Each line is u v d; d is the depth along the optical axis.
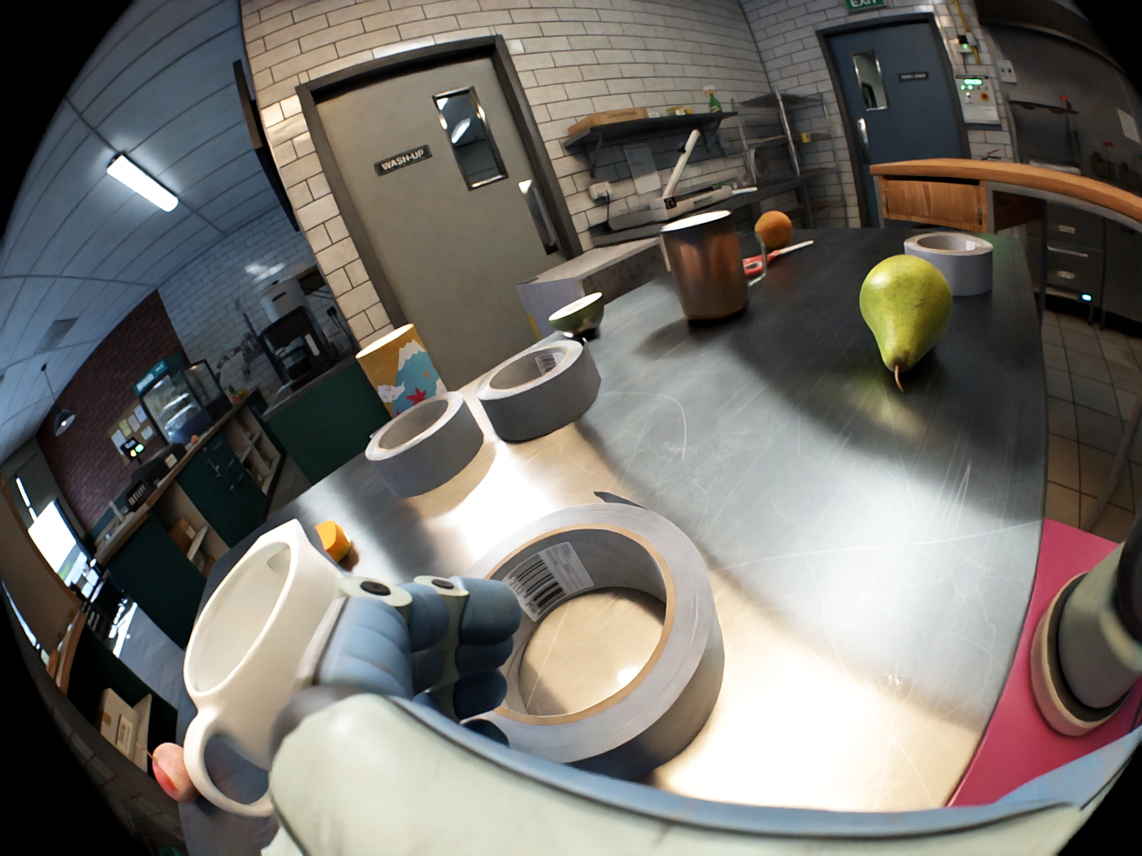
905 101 1.861
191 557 1.386
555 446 0.319
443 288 1.677
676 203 1.570
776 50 2.289
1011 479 0.136
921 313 0.215
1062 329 1.263
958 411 0.189
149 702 0.522
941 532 0.138
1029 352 0.194
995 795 0.114
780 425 0.246
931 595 0.119
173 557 1.262
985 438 0.164
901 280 0.221
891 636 0.115
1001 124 1.313
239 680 0.092
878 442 0.200
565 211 1.851
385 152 1.340
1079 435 0.814
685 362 0.368
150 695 0.553
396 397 0.396
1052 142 1.019
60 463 1.811
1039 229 1.184
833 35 1.876
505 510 0.268
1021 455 0.142
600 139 1.684
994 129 1.388
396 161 1.380
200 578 1.379
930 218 0.864
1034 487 0.124
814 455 0.212
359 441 1.620
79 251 0.886
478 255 1.734
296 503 0.409
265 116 0.919
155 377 2.666
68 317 1.205
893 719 0.089
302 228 1.180
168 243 2.204
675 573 0.131
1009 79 0.994
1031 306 0.235
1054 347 1.209
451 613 0.060
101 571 2.263
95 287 1.438
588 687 0.145
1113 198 0.228
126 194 1.056
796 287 0.446
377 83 1.198
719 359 0.351
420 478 0.316
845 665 0.115
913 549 0.139
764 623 0.144
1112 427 0.709
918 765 0.071
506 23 1.349
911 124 1.949
